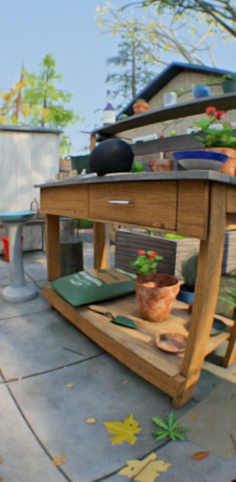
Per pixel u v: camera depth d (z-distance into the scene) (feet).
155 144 4.731
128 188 2.797
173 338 3.231
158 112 3.991
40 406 2.533
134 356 2.961
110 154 3.757
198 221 2.084
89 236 15.821
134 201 2.737
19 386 2.869
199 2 4.914
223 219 2.245
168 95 3.837
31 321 4.904
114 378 3.257
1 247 10.622
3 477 1.206
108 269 5.443
